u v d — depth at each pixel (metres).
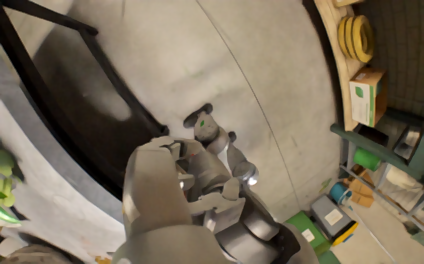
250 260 0.128
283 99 0.840
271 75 0.770
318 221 1.363
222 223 0.093
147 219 0.053
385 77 0.519
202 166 0.302
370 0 0.407
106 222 0.168
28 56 0.141
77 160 0.755
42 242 0.194
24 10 0.137
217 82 0.740
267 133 0.912
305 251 0.127
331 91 0.885
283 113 0.878
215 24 0.623
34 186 0.121
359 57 0.513
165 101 0.732
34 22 0.361
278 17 0.642
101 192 0.179
